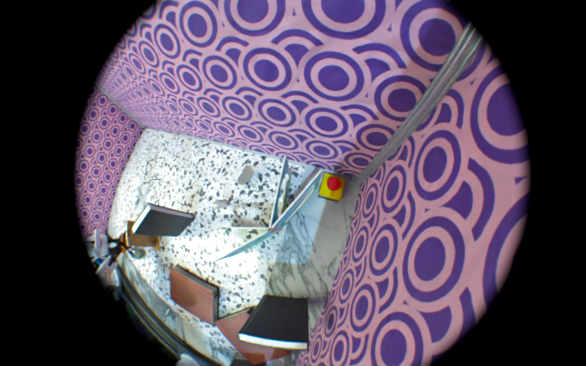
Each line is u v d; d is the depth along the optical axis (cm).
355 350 10.4
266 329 18.7
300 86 22.1
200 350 22.4
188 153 56.5
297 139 38.9
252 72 20.8
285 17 10.7
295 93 23.9
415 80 13.1
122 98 32.5
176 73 21.1
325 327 24.5
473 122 6.9
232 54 17.2
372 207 31.8
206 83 24.6
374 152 32.7
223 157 54.5
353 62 15.0
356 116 24.6
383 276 16.5
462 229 6.9
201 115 38.9
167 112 41.1
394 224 19.8
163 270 36.8
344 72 17.1
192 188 50.3
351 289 24.3
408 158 20.5
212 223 45.4
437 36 6.2
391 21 7.7
